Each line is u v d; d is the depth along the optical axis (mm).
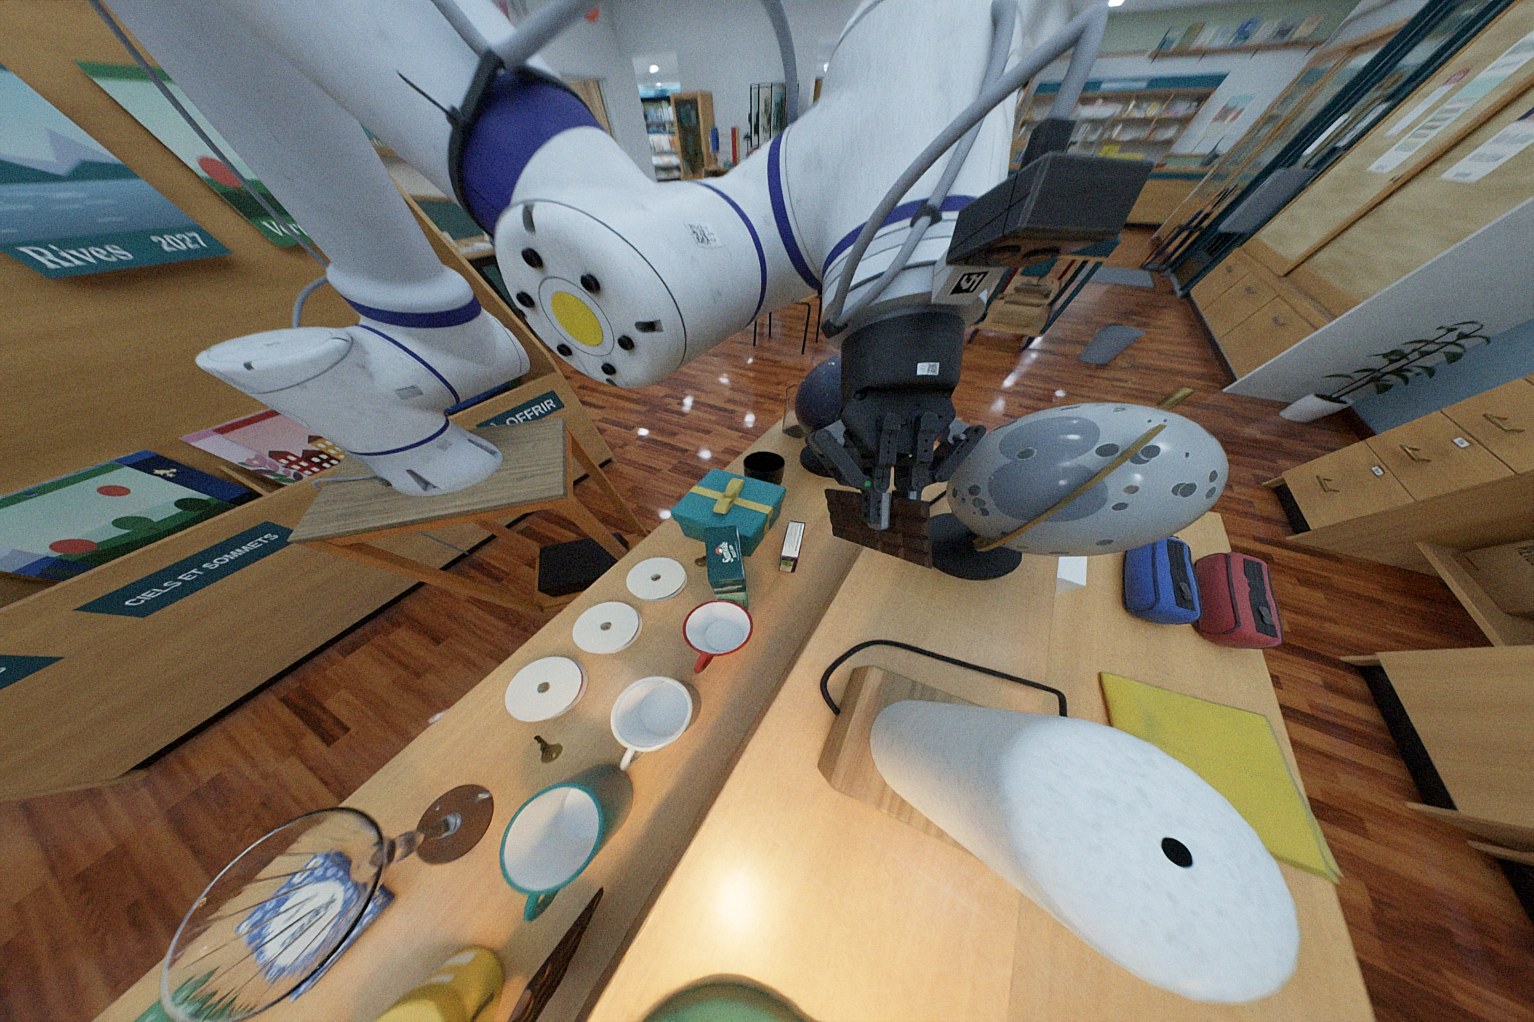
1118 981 273
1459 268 1597
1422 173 2025
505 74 131
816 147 175
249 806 901
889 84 152
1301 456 1862
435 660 1153
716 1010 188
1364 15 3768
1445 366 1810
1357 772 938
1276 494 1664
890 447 222
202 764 963
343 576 1083
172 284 773
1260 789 346
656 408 2226
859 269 180
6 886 806
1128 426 213
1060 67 6377
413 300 441
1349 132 2725
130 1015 265
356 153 334
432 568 761
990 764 123
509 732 390
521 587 1339
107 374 766
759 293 220
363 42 123
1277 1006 265
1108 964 279
